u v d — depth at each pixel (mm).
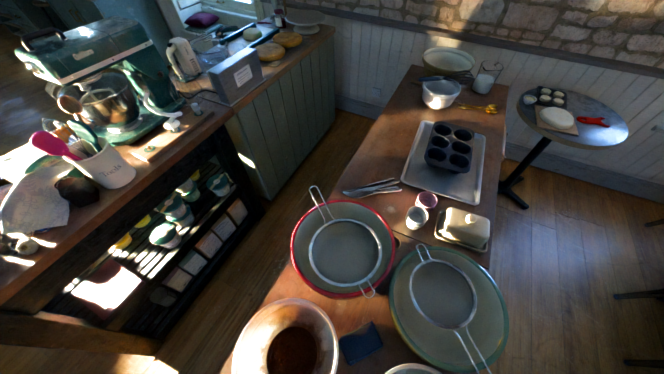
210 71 1121
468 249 792
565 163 2186
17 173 911
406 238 812
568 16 1569
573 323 1524
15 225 774
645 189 2060
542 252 1804
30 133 2492
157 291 1390
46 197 829
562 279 1687
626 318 1546
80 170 900
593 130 1420
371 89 2487
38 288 814
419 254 645
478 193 916
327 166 2286
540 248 1823
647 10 1421
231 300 1571
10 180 931
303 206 2013
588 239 1874
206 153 1244
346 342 614
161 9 2902
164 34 3018
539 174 2268
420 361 610
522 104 1568
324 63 1929
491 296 609
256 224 1905
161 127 1131
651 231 1925
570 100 1603
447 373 596
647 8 1416
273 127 1611
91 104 899
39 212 810
